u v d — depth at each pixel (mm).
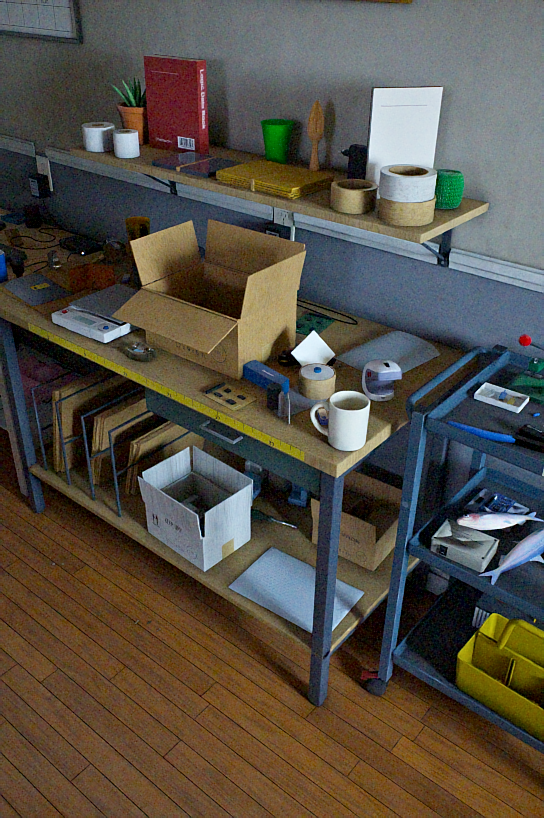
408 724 1860
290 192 1639
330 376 1624
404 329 1939
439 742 1819
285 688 1946
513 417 1528
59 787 1708
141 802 1680
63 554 2364
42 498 2515
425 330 1898
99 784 1715
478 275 1735
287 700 1915
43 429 2337
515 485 1863
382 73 1694
